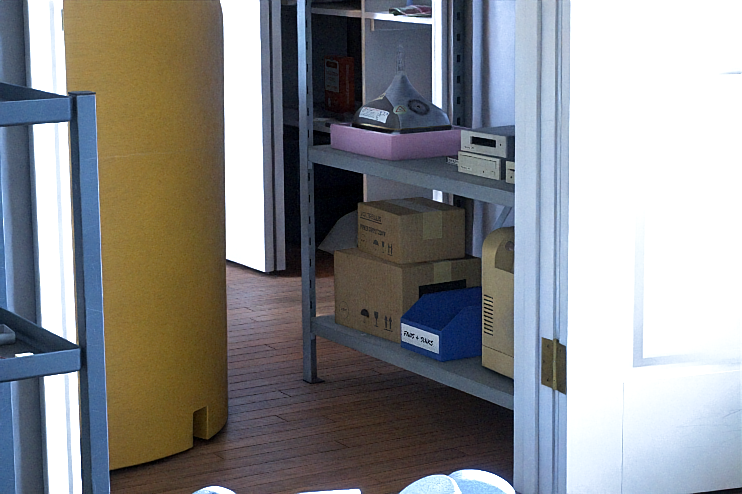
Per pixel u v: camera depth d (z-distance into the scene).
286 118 6.007
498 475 3.667
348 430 3.989
